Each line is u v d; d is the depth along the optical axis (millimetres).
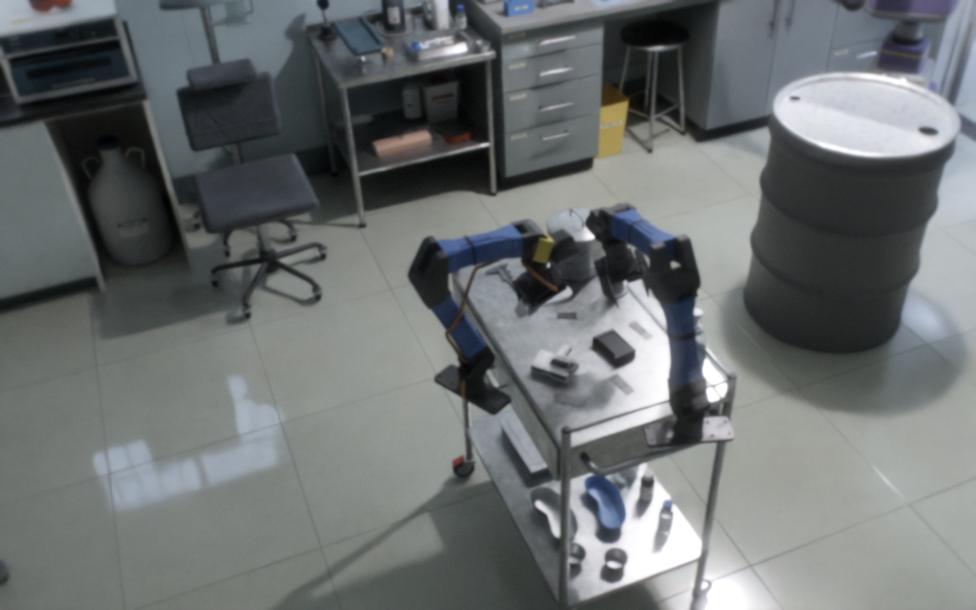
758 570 2932
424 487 3225
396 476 3266
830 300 3545
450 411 3502
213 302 4046
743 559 2965
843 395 3511
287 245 4360
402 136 4442
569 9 4201
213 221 3642
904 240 3401
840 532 3035
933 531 3029
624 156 4900
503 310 2578
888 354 3678
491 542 3041
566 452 2188
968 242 4235
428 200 4624
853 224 3329
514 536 3056
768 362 3661
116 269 4251
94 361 3772
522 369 2393
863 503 3122
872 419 3413
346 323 3913
